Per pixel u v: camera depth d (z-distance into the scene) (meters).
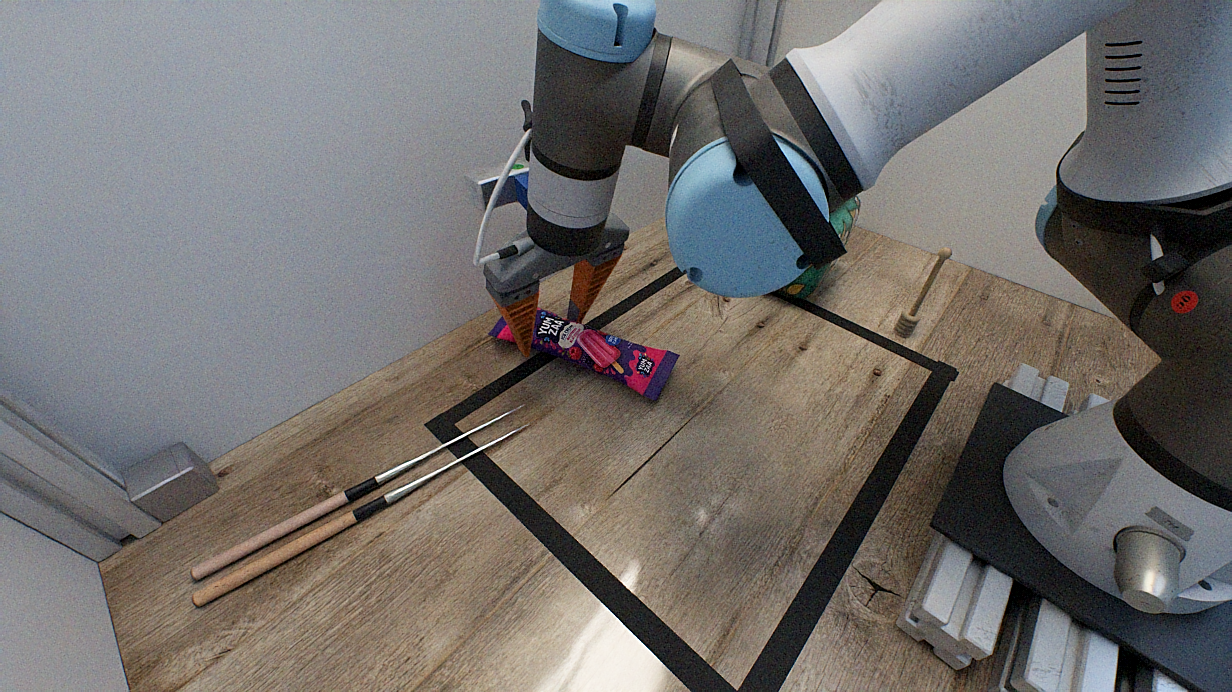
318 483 0.378
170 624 0.301
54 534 0.299
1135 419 0.263
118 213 0.279
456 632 0.301
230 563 0.330
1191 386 0.235
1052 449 0.306
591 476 0.387
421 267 0.452
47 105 0.240
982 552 0.298
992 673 0.286
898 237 0.676
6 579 0.246
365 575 0.326
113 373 0.314
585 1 0.221
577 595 0.319
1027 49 0.145
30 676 0.221
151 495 0.334
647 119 0.260
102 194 0.270
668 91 0.250
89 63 0.243
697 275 0.194
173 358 0.336
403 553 0.338
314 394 0.432
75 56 0.239
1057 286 0.575
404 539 0.345
